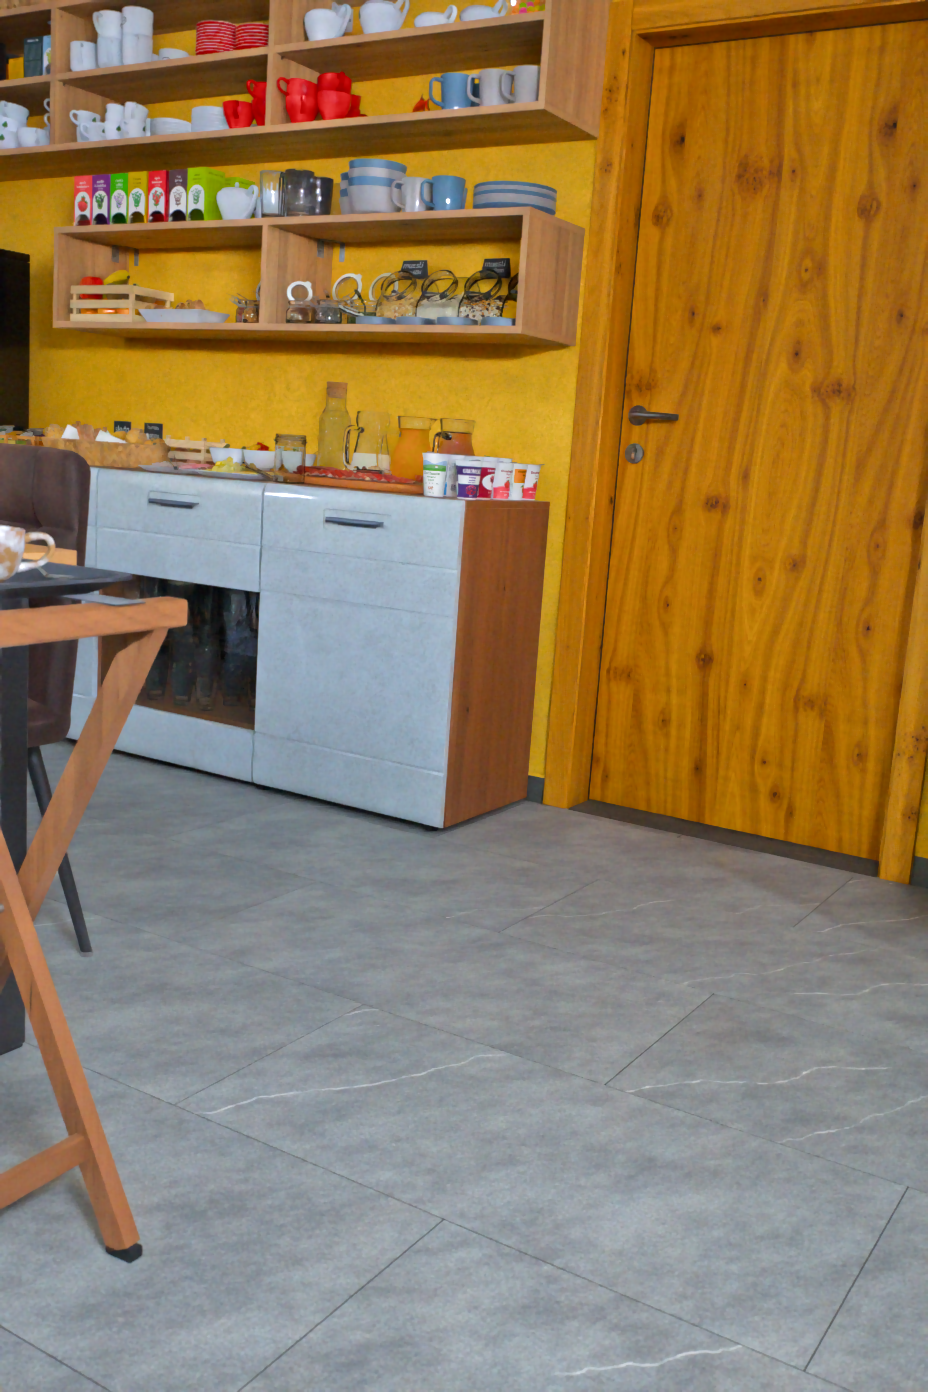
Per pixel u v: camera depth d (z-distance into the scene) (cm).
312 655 334.3
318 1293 145.6
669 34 318.7
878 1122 193.3
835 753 327.2
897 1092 203.3
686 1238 160.8
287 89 344.1
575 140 331.2
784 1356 140.5
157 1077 191.9
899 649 315.9
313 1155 173.7
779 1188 173.6
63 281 396.2
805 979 246.6
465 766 325.5
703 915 278.1
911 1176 178.9
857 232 309.5
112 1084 188.9
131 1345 135.2
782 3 300.0
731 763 341.9
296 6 346.3
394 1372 133.9
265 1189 165.1
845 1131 190.0
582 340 336.0
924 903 296.4
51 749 382.2
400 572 317.0
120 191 381.0
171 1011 214.1
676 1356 139.3
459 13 345.1
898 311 306.8
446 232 343.1
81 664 379.5
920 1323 147.6
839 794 327.9
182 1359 133.7
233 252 394.2
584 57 315.3
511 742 343.9
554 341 329.7
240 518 341.4
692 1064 208.0
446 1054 205.6
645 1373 136.4
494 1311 144.6
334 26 338.5
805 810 333.0
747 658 336.2
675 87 328.3
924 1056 216.8
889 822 309.4
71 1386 128.9
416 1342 138.7
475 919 266.3
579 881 295.1
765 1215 167.0
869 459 314.3
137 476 359.4
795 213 316.5
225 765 354.6
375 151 358.8
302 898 271.6
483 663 325.2
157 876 278.9
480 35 316.0
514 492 332.4
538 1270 152.4
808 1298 150.7
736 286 326.2
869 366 311.7
